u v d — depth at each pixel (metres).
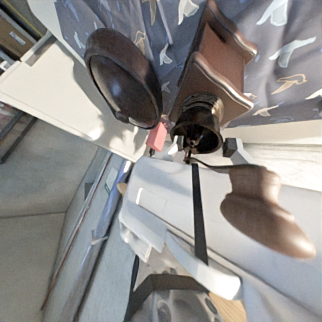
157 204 0.078
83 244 0.843
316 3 0.088
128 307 0.051
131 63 0.162
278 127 0.212
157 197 0.081
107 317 0.403
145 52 0.185
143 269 0.076
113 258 0.516
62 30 0.215
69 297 0.489
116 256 0.506
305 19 0.096
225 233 0.054
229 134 0.299
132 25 0.157
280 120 0.196
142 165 0.105
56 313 0.703
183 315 0.056
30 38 1.194
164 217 0.071
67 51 0.296
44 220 1.644
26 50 1.186
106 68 0.172
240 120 0.235
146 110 0.237
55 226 1.628
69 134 1.935
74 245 0.981
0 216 1.389
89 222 0.943
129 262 0.435
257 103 0.185
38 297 0.910
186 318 0.055
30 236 1.340
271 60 0.129
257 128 0.237
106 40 0.149
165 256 0.103
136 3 0.133
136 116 0.258
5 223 1.358
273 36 0.112
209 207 0.061
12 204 1.463
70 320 0.483
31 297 0.894
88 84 0.349
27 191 1.568
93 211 0.984
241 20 0.112
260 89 0.163
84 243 0.836
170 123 0.359
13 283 0.924
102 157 2.238
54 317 0.700
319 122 0.172
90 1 0.151
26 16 1.077
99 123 0.394
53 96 0.281
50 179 1.774
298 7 0.093
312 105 0.154
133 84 0.184
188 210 0.067
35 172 1.619
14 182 1.459
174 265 0.096
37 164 1.628
